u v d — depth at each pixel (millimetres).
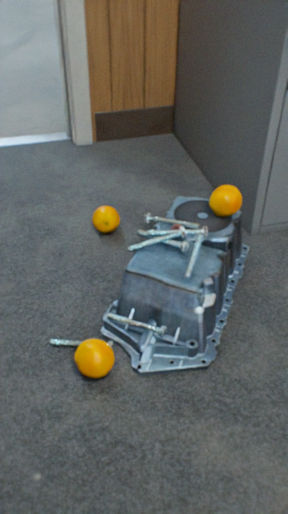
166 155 1574
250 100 1139
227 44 1206
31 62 2199
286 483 770
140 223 1288
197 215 1099
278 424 846
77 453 801
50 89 1972
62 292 1085
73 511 734
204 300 940
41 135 1658
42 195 1383
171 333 954
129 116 1615
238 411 863
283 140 1110
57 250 1197
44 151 1580
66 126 1630
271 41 1020
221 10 1210
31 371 922
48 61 2215
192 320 930
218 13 1227
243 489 762
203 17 1313
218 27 1239
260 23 1050
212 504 744
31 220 1290
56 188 1412
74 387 896
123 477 772
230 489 761
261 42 1057
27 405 867
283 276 1136
